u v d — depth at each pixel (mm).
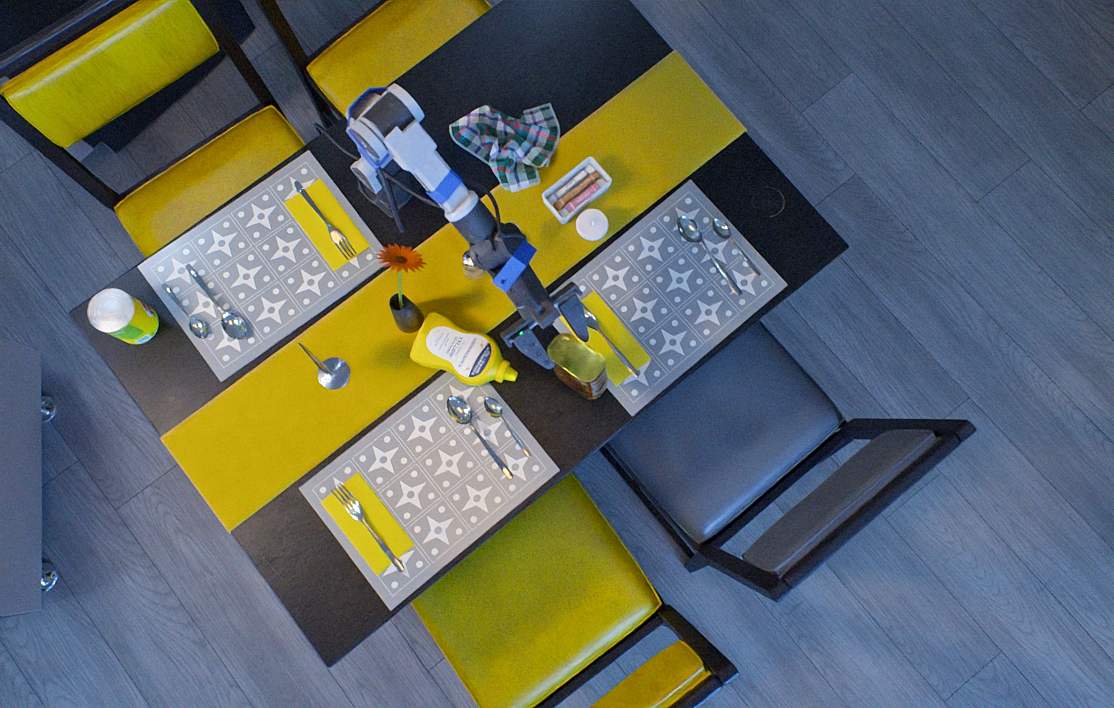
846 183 2508
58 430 2402
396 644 2293
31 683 2287
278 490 1620
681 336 1661
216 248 1701
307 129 2553
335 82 2081
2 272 2483
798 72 2570
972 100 2547
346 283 1686
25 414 2225
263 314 1676
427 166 1332
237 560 2335
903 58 2573
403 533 1597
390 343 1668
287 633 2301
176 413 1649
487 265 1431
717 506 1892
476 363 1606
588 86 1760
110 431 2400
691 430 1923
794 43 2586
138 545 2345
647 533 2337
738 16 2603
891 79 2562
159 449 2390
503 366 1610
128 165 2537
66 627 2311
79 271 2482
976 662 2274
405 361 1661
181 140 2549
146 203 2028
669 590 2310
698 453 1913
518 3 1793
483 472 1618
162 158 2540
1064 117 2535
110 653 2298
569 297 1484
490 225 1391
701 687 1448
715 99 1750
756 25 2597
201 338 1658
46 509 2365
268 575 1594
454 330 1620
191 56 1862
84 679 2287
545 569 1874
